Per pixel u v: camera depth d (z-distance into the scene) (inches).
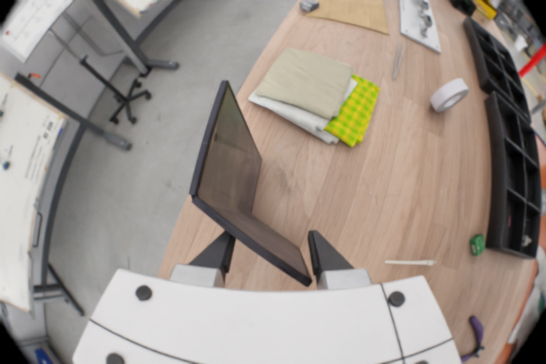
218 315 2.00
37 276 40.58
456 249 8.33
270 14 60.43
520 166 7.78
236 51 56.64
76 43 39.73
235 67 54.90
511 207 7.97
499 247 6.53
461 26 12.61
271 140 10.90
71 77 44.41
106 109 57.76
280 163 10.56
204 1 67.83
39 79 31.97
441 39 12.06
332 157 10.38
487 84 9.60
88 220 48.15
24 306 18.75
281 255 4.12
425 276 8.29
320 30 12.74
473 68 11.10
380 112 10.75
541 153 11.34
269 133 11.01
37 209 25.60
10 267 18.09
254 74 12.11
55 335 37.04
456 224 8.69
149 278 2.33
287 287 9.05
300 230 9.67
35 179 26.62
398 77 11.26
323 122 9.97
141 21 61.04
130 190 48.85
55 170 49.52
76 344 36.66
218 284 2.98
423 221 9.05
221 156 5.17
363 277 2.95
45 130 27.37
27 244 24.12
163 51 61.11
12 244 20.03
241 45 57.16
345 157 10.32
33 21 13.11
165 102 54.52
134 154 51.40
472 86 10.67
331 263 3.40
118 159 51.74
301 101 10.07
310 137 10.75
